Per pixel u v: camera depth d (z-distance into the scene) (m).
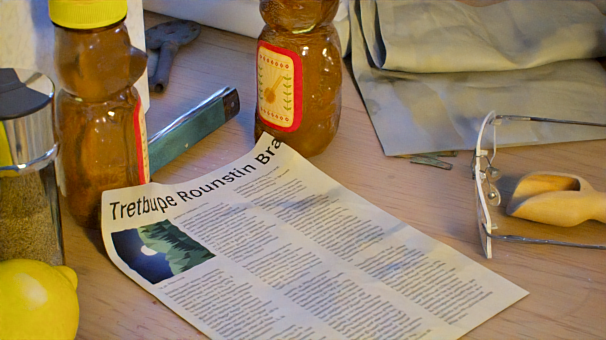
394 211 0.745
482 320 0.655
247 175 0.777
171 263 0.700
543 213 0.716
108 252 0.700
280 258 0.703
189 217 0.738
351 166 0.789
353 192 0.760
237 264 0.698
